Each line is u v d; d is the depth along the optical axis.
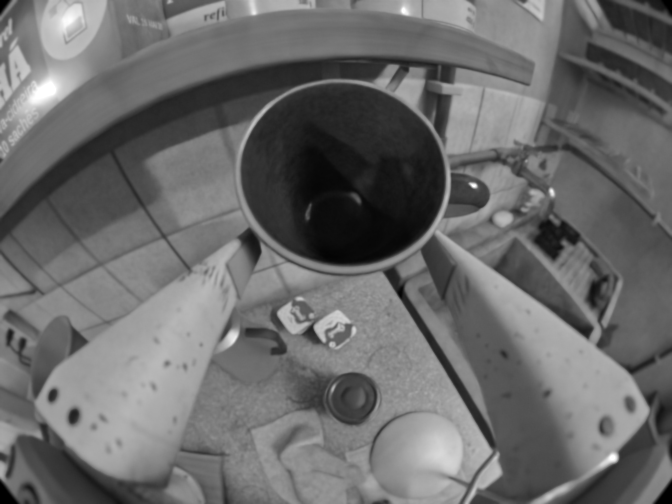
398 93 0.269
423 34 0.065
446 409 0.316
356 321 0.459
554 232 0.630
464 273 0.062
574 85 0.344
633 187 0.325
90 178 0.170
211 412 0.325
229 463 0.259
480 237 0.601
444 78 0.245
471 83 0.285
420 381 0.360
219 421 0.315
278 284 0.465
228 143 0.239
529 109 0.368
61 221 0.170
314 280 0.504
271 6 0.058
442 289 0.074
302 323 0.409
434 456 0.254
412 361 0.390
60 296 0.227
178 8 0.081
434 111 0.308
